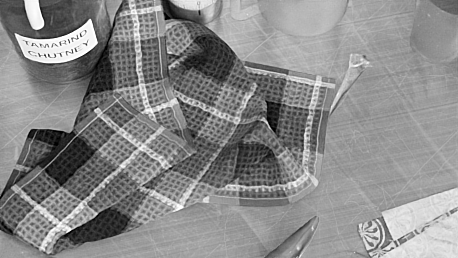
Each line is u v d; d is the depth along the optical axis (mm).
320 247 797
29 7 654
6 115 861
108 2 920
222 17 910
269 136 799
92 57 853
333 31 901
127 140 828
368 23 905
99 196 796
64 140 825
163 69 874
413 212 808
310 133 842
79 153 821
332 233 803
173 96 854
